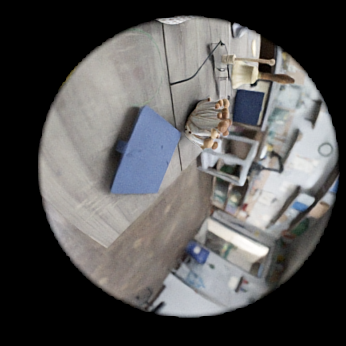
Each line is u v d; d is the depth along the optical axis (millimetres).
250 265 5600
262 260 5369
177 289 2851
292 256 2880
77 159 113
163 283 3001
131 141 140
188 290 2824
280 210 3001
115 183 140
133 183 162
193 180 2294
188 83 206
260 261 5534
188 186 2204
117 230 186
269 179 2715
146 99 155
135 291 1901
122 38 102
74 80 88
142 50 125
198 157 2141
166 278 3046
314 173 2065
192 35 171
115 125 135
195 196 2659
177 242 2726
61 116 90
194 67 203
